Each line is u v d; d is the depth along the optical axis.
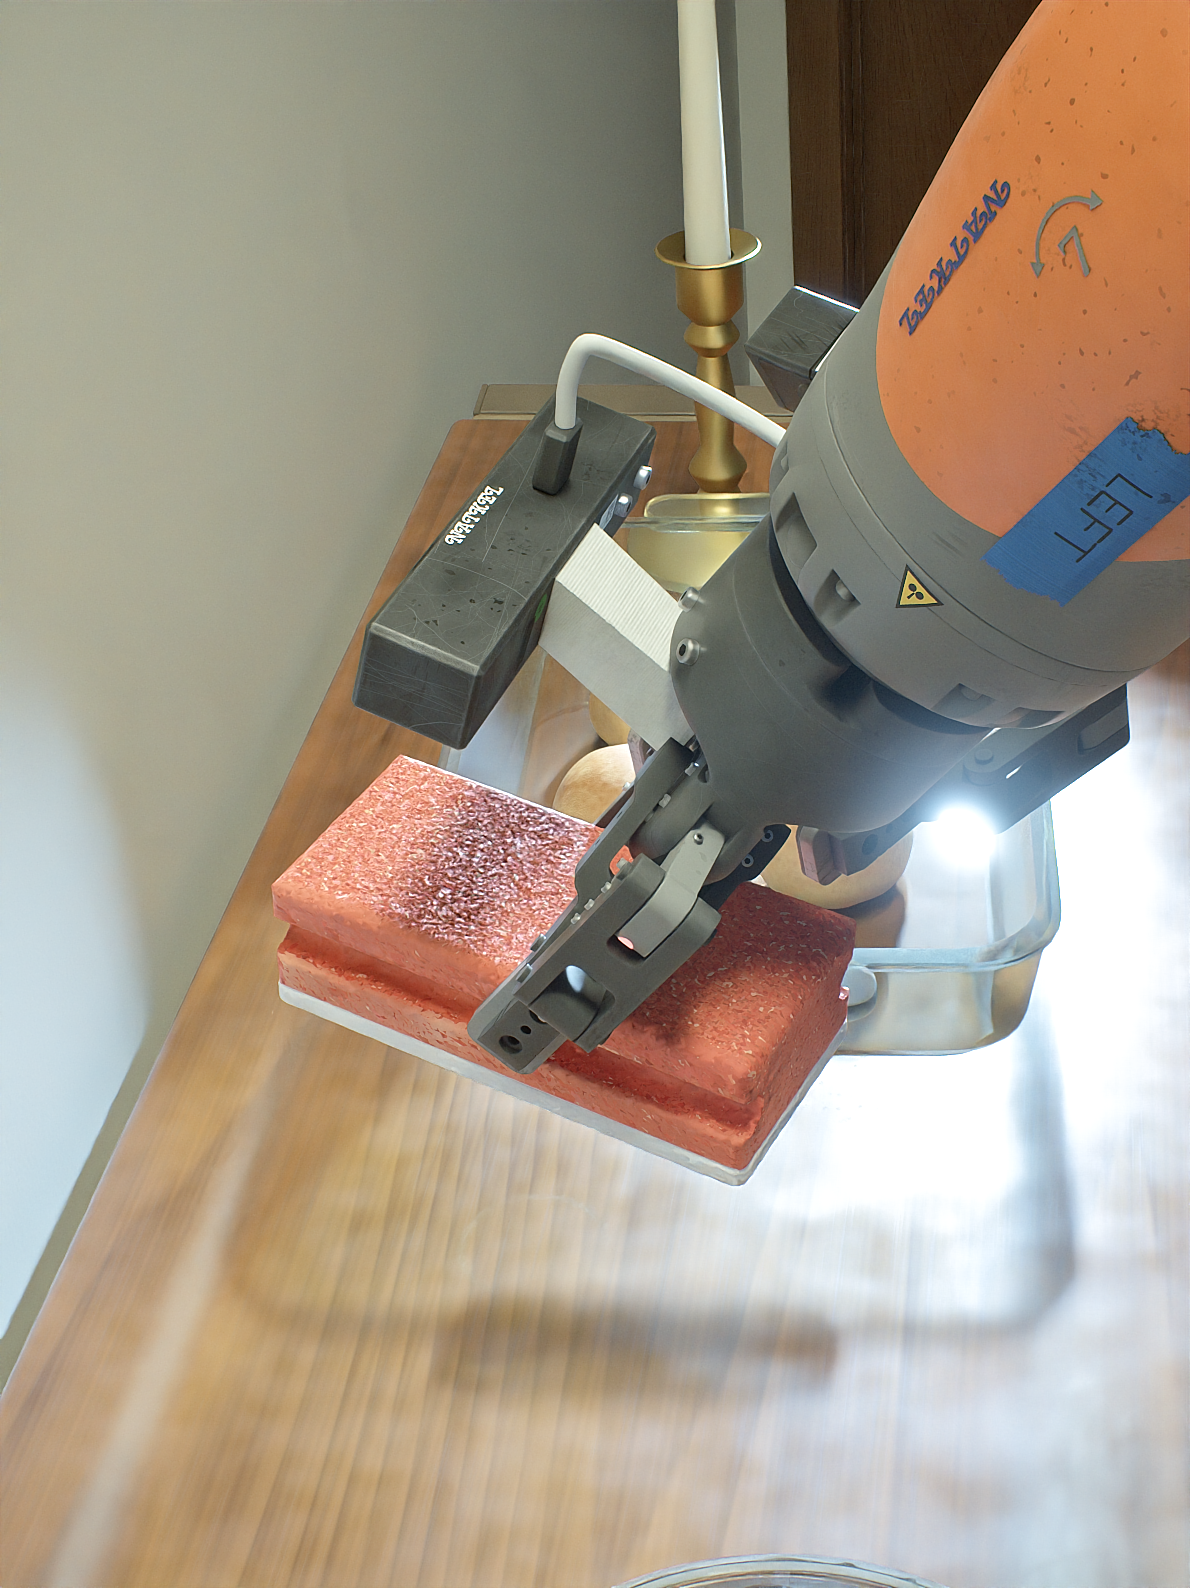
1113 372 0.486
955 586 0.539
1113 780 1.090
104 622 0.969
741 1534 0.767
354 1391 0.826
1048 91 0.483
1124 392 0.487
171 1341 0.850
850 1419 0.803
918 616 0.549
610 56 2.018
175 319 1.035
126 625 0.993
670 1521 0.773
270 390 1.166
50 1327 0.859
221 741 1.114
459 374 1.539
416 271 1.426
